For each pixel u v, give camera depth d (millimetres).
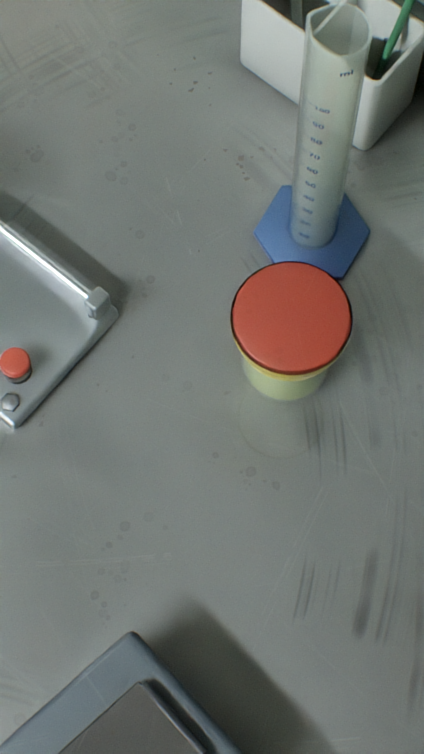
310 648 891
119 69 1015
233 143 996
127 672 835
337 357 874
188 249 973
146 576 905
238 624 896
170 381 944
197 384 943
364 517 916
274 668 887
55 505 919
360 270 967
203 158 993
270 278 884
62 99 1008
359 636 893
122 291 964
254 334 873
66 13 1029
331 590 902
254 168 991
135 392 942
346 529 913
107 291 964
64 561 908
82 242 975
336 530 913
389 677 885
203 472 925
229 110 1004
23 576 906
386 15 944
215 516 917
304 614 897
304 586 903
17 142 998
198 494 921
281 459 928
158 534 913
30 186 987
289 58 960
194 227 977
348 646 891
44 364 936
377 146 995
